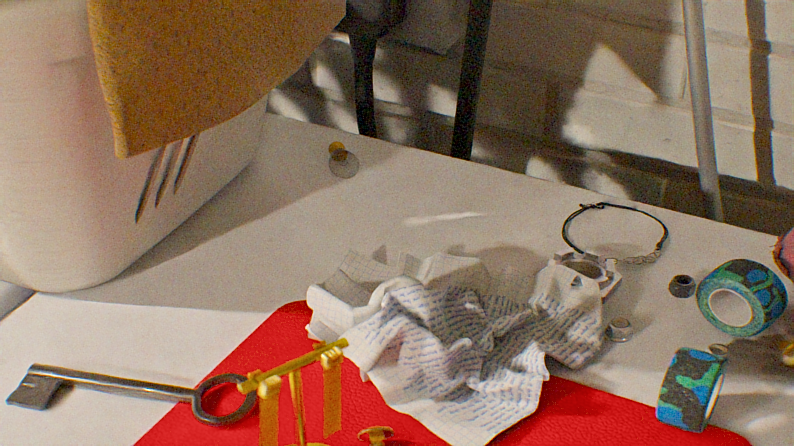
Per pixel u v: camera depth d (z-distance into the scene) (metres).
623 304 0.856
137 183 0.830
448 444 0.747
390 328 0.758
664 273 0.883
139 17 0.667
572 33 1.106
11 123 0.732
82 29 0.665
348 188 0.967
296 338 0.823
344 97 1.263
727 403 0.779
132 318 0.843
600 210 0.944
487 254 0.901
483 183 0.973
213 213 0.940
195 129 0.735
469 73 1.046
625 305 0.855
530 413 0.762
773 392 0.787
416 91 1.215
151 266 0.888
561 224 0.930
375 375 0.775
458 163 0.995
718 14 1.038
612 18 1.086
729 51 1.054
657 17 1.063
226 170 0.942
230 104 0.752
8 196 0.782
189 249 0.904
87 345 0.821
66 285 0.849
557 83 1.149
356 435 0.753
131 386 0.776
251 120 0.943
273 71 0.789
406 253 0.864
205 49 0.720
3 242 0.824
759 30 1.031
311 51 0.836
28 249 0.821
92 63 0.723
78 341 0.824
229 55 0.738
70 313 0.847
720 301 0.832
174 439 0.750
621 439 0.750
